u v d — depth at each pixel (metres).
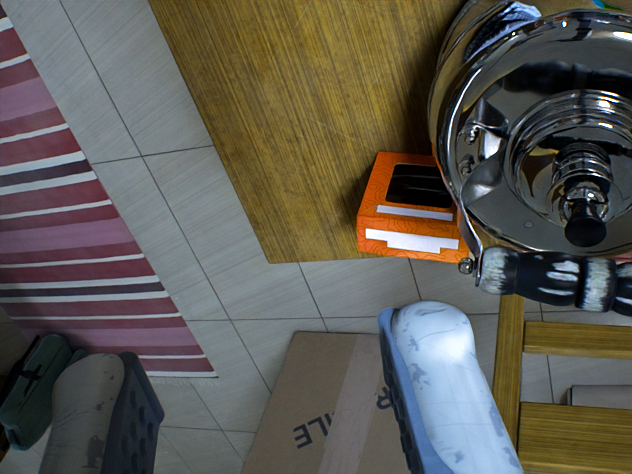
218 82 0.596
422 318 0.096
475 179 0.396
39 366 2.267
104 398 0.094
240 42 0.563
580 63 0.374
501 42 0.387
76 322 2.327
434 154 0.457
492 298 1.728
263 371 2.221
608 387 1.815
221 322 2.104
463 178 0.449
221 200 1.755
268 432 1.750
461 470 0.077
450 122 0.426
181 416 2.578
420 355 0.091
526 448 0.776
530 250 0.477
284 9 0.532
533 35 0.376
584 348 0.871
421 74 0.538
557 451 0.764
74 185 1.862
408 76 0.542
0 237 2.122
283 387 1.857
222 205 1.766
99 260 2.056
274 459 1.679
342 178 0.630
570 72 0.379
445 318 0.096
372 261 1.755
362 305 1.878
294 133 0.611
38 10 1.508
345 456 1.634
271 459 1.681
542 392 1.920
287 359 1.936
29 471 3.454
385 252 0.551
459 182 0.453
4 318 2.464
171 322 2.169
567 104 0.388
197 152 1.668
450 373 0.089
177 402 2.514
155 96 1.587
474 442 0.080
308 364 1.901
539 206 0.422
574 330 0.897
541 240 0.465
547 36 0.372
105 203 1.876
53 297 2.264
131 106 1.626
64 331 2.389
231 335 2.135
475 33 0.409
